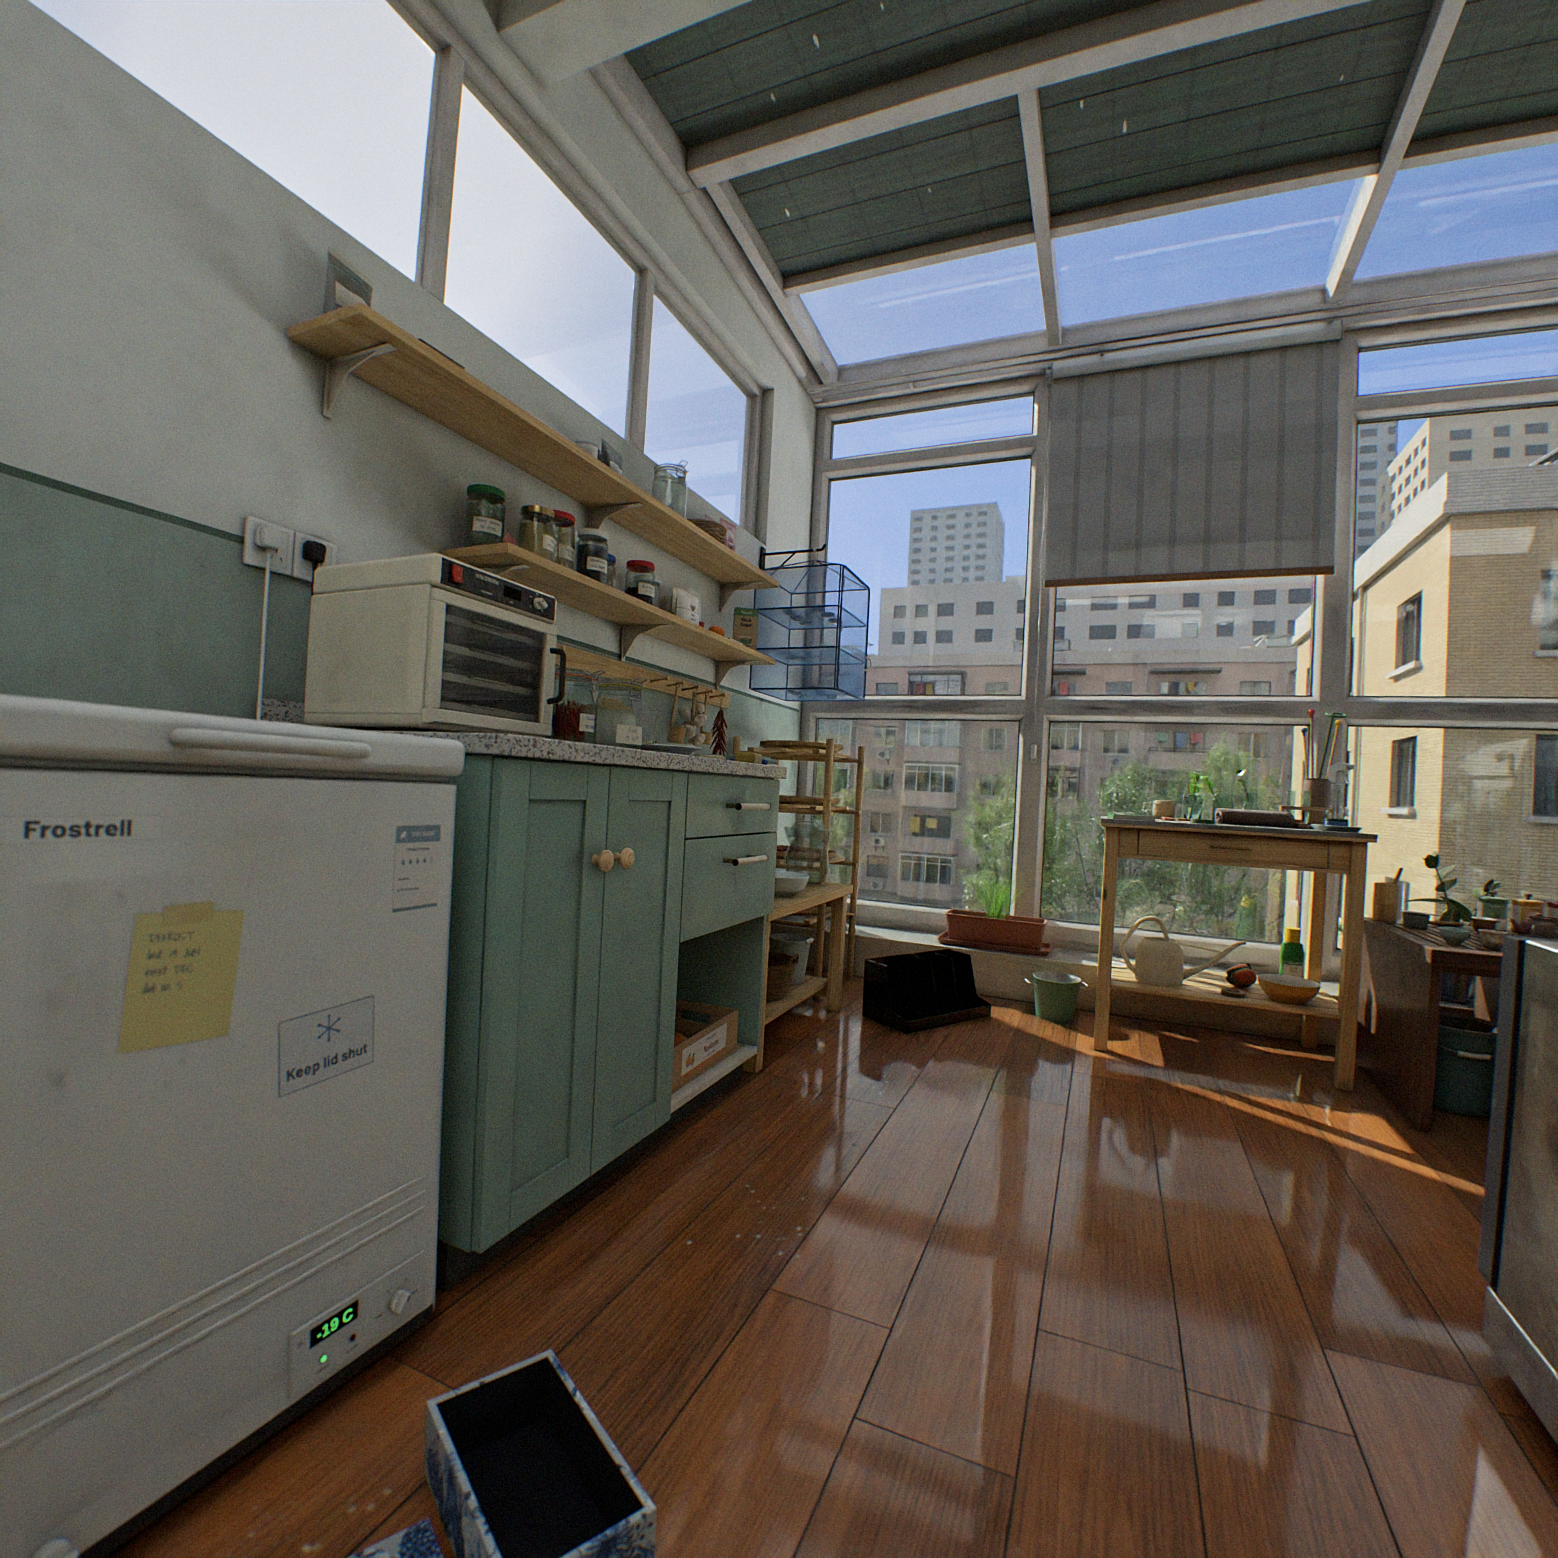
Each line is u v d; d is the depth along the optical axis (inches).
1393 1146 70.13
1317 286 111.04
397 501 61.94
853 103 86.33
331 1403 35.57
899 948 125.62
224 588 49.91
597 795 51.50
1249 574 113.20
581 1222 52.48
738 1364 40.03
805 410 140.87
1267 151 88.35
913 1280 47.97
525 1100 46.53
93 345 42.25
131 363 44.08
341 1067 34.76
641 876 57.30
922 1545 30.28
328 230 54.86
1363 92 79.77
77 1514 25.26
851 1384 39.00
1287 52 76.62
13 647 39.86
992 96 82.22
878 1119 72.13
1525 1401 38.48
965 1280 48.18
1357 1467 34.43
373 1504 30.57
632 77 84.22
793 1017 103.43
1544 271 99.76
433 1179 40.05
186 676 48.05
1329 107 81.98
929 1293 46.74
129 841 26.56
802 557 142.87
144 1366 27.28
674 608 97.56
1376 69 77.12
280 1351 32.32
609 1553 26.62
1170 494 118.14
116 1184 26.46
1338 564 111.12
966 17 76.36
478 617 55.98
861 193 100.51
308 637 55.56
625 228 91.35
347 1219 35.23
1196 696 119.42
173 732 27.52
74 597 42.29
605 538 77.26
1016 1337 43.05
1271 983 89.53
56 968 24.69
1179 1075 87.59
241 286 49.55
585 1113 51.80
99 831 25.68
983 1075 85.02
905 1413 37.22
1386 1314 45.75
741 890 72.79
